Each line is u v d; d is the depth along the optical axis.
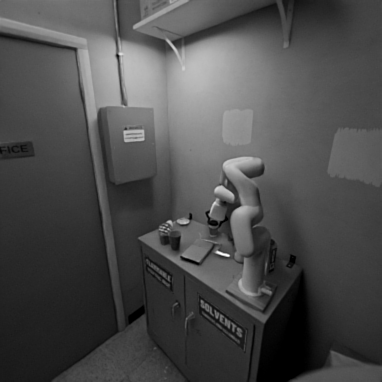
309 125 0.982
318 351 1.211
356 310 1.023
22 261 1.154
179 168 1.683
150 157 1.490
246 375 0.995
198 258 1.198
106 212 1.427
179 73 1.457
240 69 1.149
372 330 0.995
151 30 1.255
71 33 1.087
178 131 1.595
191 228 1.576
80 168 1.263
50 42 1.029
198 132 1.460
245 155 1.248
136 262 1.728
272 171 1.156
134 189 1.562
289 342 1.335
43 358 1.353
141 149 1.424
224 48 1.186
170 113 1.610
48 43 1.031
